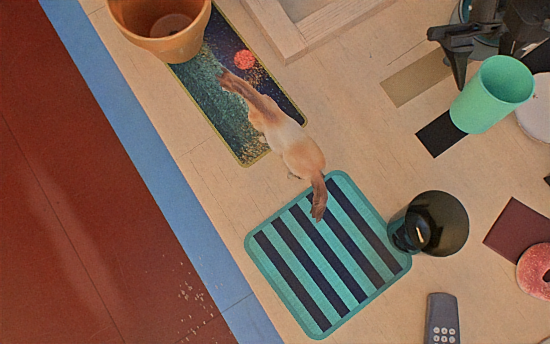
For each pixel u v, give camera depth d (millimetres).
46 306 1470
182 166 696
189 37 613
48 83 1619
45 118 1594
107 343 1449
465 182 694
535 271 645
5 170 1556
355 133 708
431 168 698
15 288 1480
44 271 1491
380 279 661
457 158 701
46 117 1594
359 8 717
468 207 686
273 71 727
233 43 732
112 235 1516
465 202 688
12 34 1655
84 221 1524
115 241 1512
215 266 1498
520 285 653
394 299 659
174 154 699
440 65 728
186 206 1536
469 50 577
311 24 711
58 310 1468
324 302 654
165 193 1545
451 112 664
